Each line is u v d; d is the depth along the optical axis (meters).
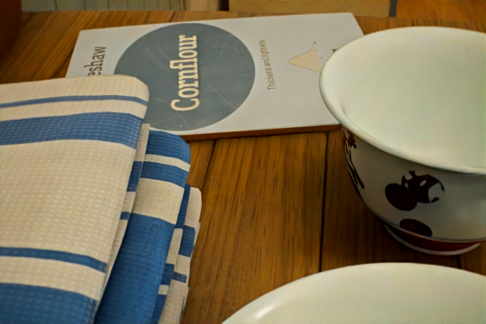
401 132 0.232
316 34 0.330
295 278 0.202
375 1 1.724
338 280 0.130
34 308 0.102
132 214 0.140
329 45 0.320
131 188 0.141
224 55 0.314
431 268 0.129
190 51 0.319
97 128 0.140
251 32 0.334
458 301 0.126
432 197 0.174
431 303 0.128
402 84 0.226
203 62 0.309
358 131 0.172
